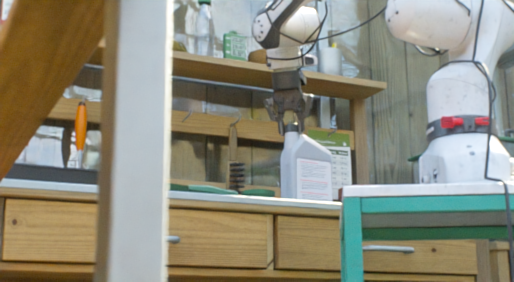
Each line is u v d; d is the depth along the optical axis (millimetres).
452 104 1293
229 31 2283
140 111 403
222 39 2426
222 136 2264
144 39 413
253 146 2390
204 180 2296
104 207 396
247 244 1622
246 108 2408
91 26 549
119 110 398
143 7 417
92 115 2102
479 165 1185
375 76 2649
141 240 388
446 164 1204
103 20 538
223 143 2348
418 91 2715
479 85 1299
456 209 1118
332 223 1721
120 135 396
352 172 2439
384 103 2640
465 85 1295
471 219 1374
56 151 2128
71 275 1562
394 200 1129
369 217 1341
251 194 1992
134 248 386
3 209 1438
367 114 2600
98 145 2182
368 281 1815
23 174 1629
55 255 1451
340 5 2652
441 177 1224
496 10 1350
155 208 395
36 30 555
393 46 2711
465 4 1329
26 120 789
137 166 396
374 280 1782
